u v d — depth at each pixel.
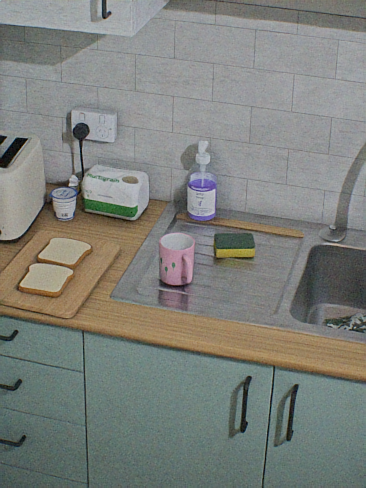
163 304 2.335
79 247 2.499
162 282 2.431
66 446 2.490
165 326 2.266
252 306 2.349
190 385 2.297
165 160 2.726
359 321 2.520
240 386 2.260
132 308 2.325
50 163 2.829
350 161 2.580
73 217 2.683
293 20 2.462
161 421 2.368
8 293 2.336
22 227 2.567
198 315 2.306
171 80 2.621
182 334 2.240
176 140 2.691
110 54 2.636
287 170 2.640
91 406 2.408
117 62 2.641
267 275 2.467
